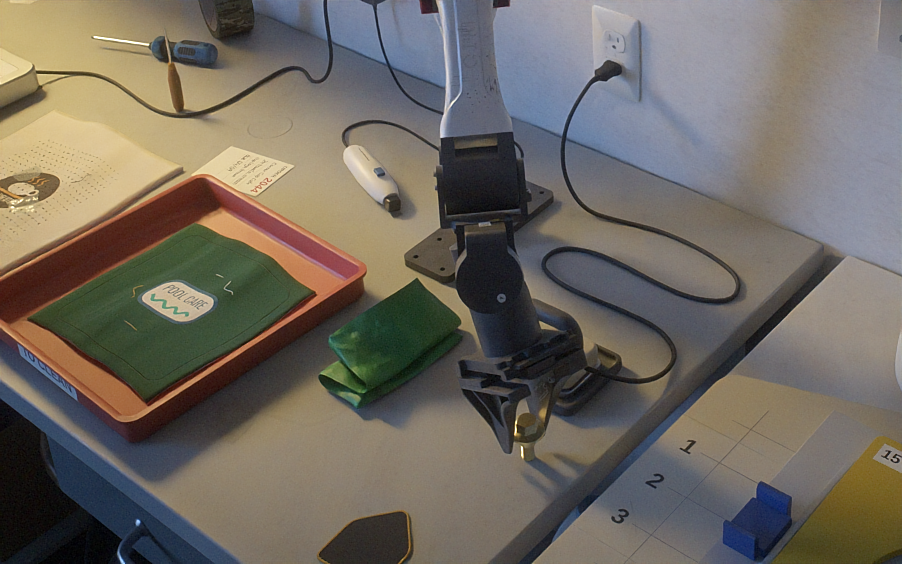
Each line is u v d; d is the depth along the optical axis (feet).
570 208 5.557
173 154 5.987
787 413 4.203
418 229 5.459
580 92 5.877
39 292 5.158
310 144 6.029
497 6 4.730
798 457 4.009
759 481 3.967
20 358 4.851
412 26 6.428
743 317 4.942
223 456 4.414
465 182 4.134
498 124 4.206
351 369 4.603
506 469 4.333
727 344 4.865
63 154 5.983
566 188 5.681
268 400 4.633
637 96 5.651
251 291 5.104
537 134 6.051
